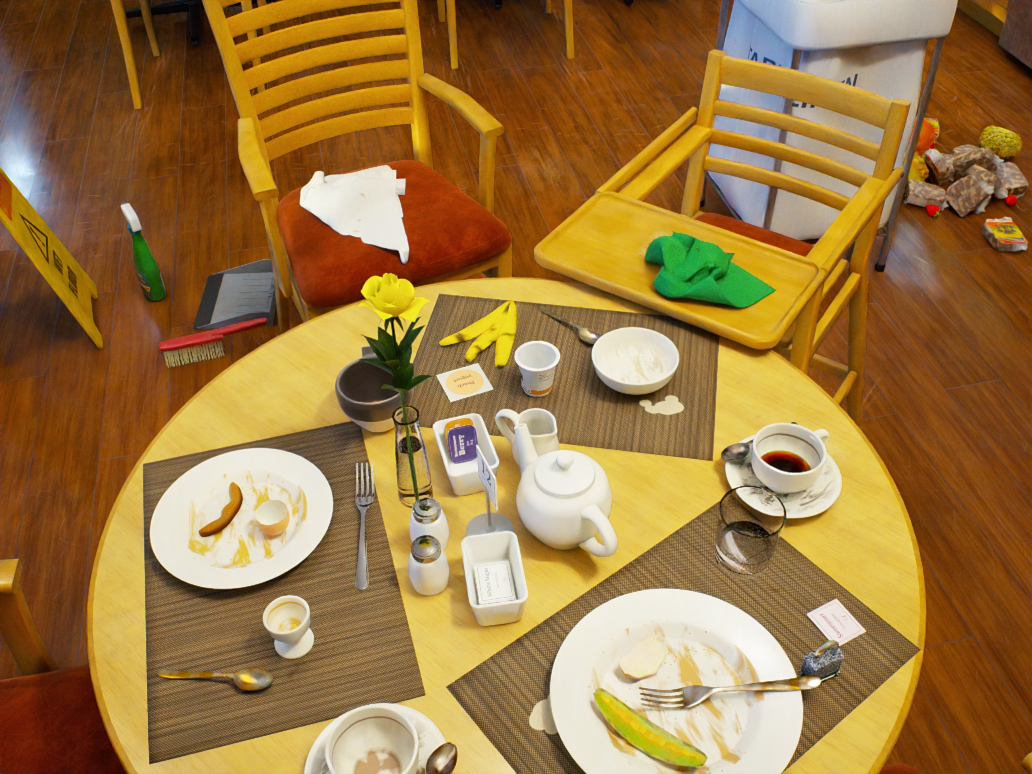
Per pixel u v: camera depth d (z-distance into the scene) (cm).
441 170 331.8
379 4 435.5
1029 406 246.2
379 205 227.7
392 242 217.1
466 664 114.2
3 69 395.6
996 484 227.7
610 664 113.0
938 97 366.2
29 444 241.3
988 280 284.2
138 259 274.2
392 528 128.9
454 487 131.1
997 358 259.5
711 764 104.0
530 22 418.8
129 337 270.7
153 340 269.6
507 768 105.0
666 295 156.9
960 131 347.5
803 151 195.1
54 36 418.0
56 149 347.0
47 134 355.1
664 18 420.3
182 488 131.7
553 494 119.5
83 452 239.2
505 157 337.4
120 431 244.2
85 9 438.7
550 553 125.6
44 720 135.2
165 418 247.4
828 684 111.3
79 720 135.4
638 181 186.3
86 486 231.1
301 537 125.6
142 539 128.2
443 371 150.6
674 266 157.7
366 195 226.4
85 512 225.3
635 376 147.9
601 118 356.6
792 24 231.9
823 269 161.5
